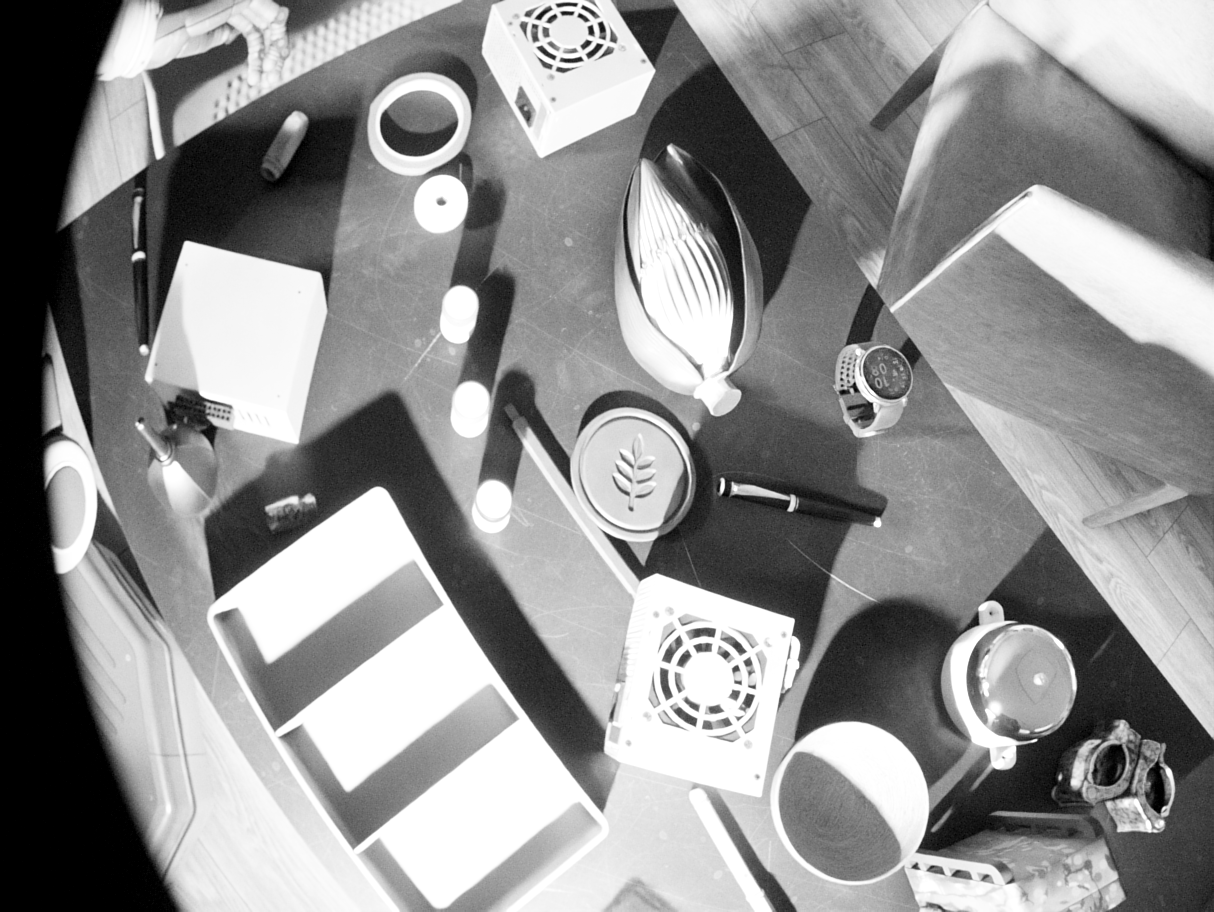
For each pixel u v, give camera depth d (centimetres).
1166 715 86.7
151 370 35.2
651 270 62.4
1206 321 116.6
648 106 72.8
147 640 59.8
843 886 61.9
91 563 55.8
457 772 45.2
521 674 53.1
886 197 181.9
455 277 58.0
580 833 51.3
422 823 44.3
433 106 59.5
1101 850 59.6
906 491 77.5
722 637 57.5
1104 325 119.5
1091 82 155.6
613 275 66.7
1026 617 80.7
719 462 67.9
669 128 73.6
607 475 60.9
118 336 37.0
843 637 69.6
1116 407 138.1
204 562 39.2
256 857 73.6
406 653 47.8
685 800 57.3
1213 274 117.9
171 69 56.5
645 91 73.0
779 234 77.6
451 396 55.6
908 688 71.5
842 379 77.1
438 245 57.6
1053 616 82.5
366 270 53.1
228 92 64.9
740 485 66.8
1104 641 85.1
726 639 57.8
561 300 63.3
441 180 57.8
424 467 52.9
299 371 44.4
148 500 36.9
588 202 66.9
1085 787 72.7
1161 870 80.0
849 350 74.8
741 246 71.4
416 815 44.2
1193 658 192.4
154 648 60.9
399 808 43.6
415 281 55.7
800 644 67.2
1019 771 74.9
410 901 41.4
